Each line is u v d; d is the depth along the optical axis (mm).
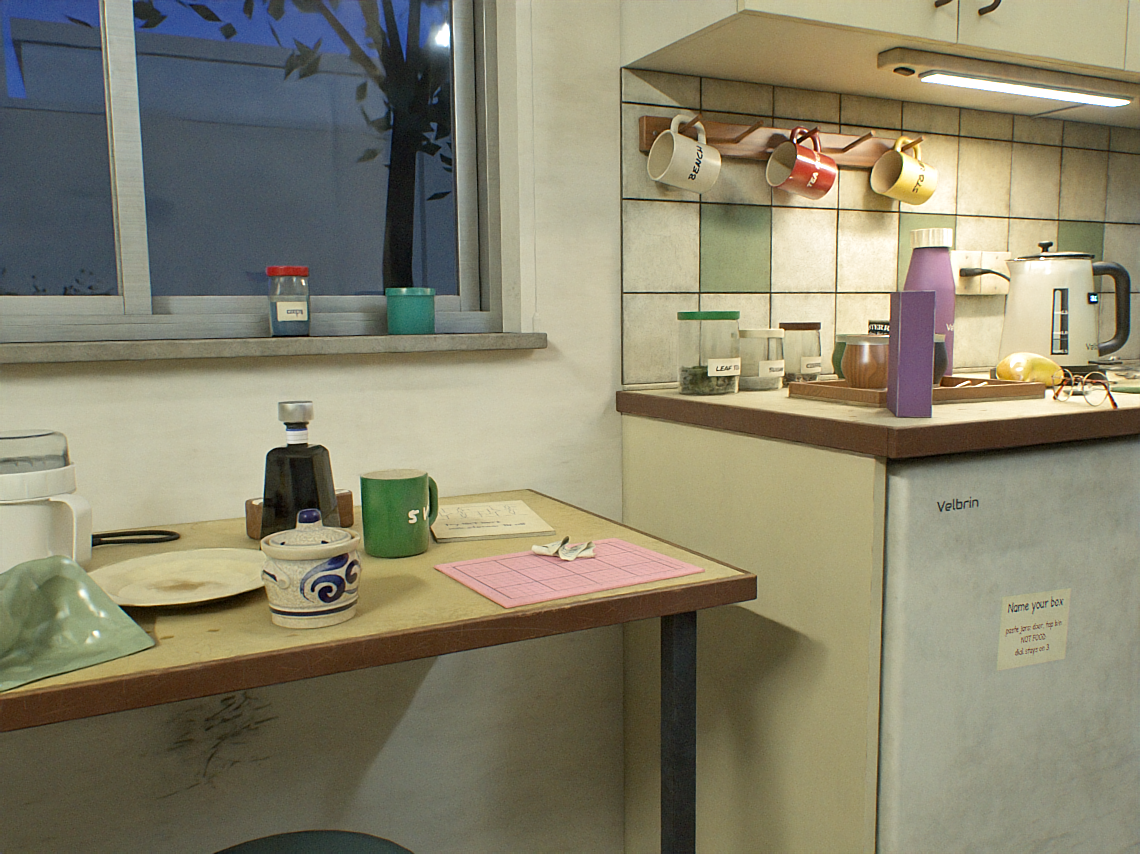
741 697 1346
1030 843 1266
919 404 1135
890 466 1116
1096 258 2087
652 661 1561
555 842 1631
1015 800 1243
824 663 1185
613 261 1566
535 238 1391
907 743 1142
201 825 1363
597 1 1505
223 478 1327
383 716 1468
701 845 1465
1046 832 1279
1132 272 2146
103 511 1264
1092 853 1330
